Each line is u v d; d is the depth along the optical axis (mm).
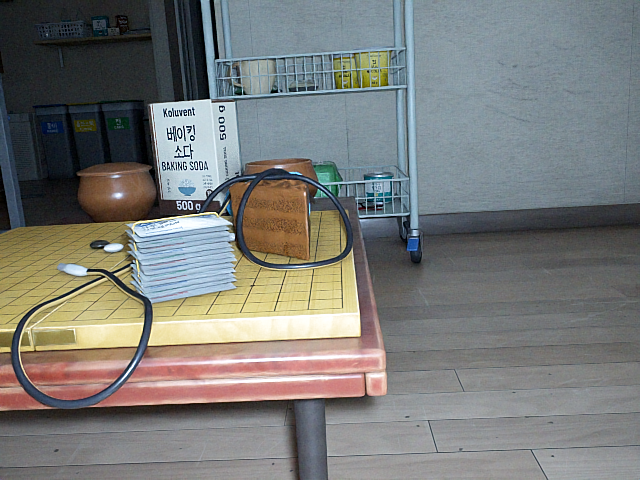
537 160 1808
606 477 651
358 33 1747
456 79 1765
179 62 3780
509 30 1731
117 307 459
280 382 400
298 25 1748
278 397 402
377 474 681
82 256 638
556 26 1725
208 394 403
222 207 714
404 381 903
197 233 465
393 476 676
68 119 4340
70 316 445
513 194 1832
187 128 910
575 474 660
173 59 3777
